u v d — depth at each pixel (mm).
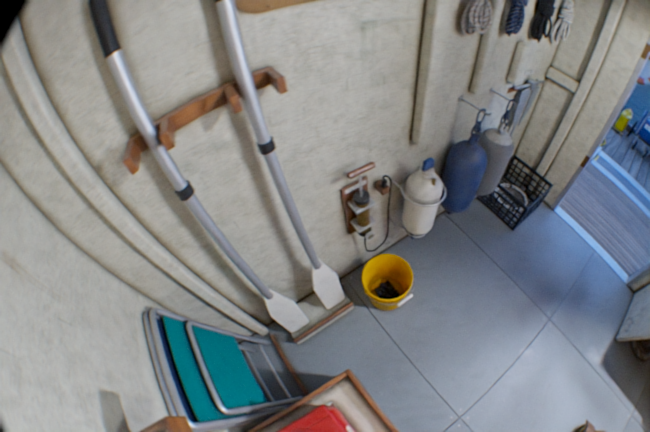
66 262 284
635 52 798
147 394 383
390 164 1081
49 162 197
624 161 2574
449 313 1451
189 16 281
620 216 1984
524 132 1797
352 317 1413
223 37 366
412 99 879
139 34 229
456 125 1178
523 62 1020
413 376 1248
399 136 988
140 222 488
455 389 1211
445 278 1573
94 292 364
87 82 197
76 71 161
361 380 1223
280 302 1041
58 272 246
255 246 884
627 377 1169
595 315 1439
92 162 300
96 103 241
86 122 242
